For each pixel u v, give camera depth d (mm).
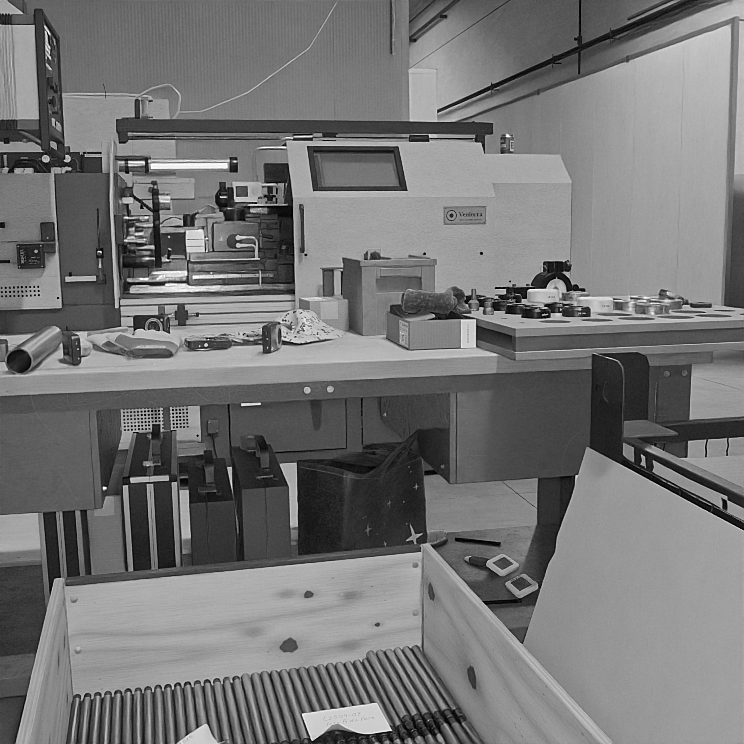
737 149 9516
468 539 2737
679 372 2120
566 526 1912
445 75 19635
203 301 3881
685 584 1480
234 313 3926
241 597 1889
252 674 1910
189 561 2604
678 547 1524
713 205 8538
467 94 18233
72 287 3844
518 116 13301
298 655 1939
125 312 3821
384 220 3921
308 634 1938
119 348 2065
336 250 3899
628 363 1890
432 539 2701
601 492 1812
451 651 1814
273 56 6992
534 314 2105
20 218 3727
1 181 3690
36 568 2555
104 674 1843
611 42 12145
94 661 1834
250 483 2096
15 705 2242
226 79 6947
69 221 3801
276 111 7061
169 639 1865
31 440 1845
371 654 1956
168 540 2078
